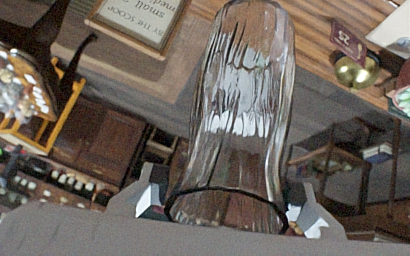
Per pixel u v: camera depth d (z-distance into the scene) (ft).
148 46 1.484
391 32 1.610
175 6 1.623
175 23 1.595
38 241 0.400
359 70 1.766
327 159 8.077
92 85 11.182
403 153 8.746
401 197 11.796
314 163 9.289
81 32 8.221
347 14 1.612
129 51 8.391
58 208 0.451
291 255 0.437
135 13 1.522
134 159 13.391
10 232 0.396
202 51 7.447
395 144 6.705
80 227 0.429
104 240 0.419
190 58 7.853
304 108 8.323
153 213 12.848
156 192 0.574
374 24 1.607
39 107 6.667
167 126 12.509
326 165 8.003
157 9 1.576
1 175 9.004
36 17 8.170
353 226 6.305
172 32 1.556
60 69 10.792
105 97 11.806
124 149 11.634
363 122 7.858
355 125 8.259
